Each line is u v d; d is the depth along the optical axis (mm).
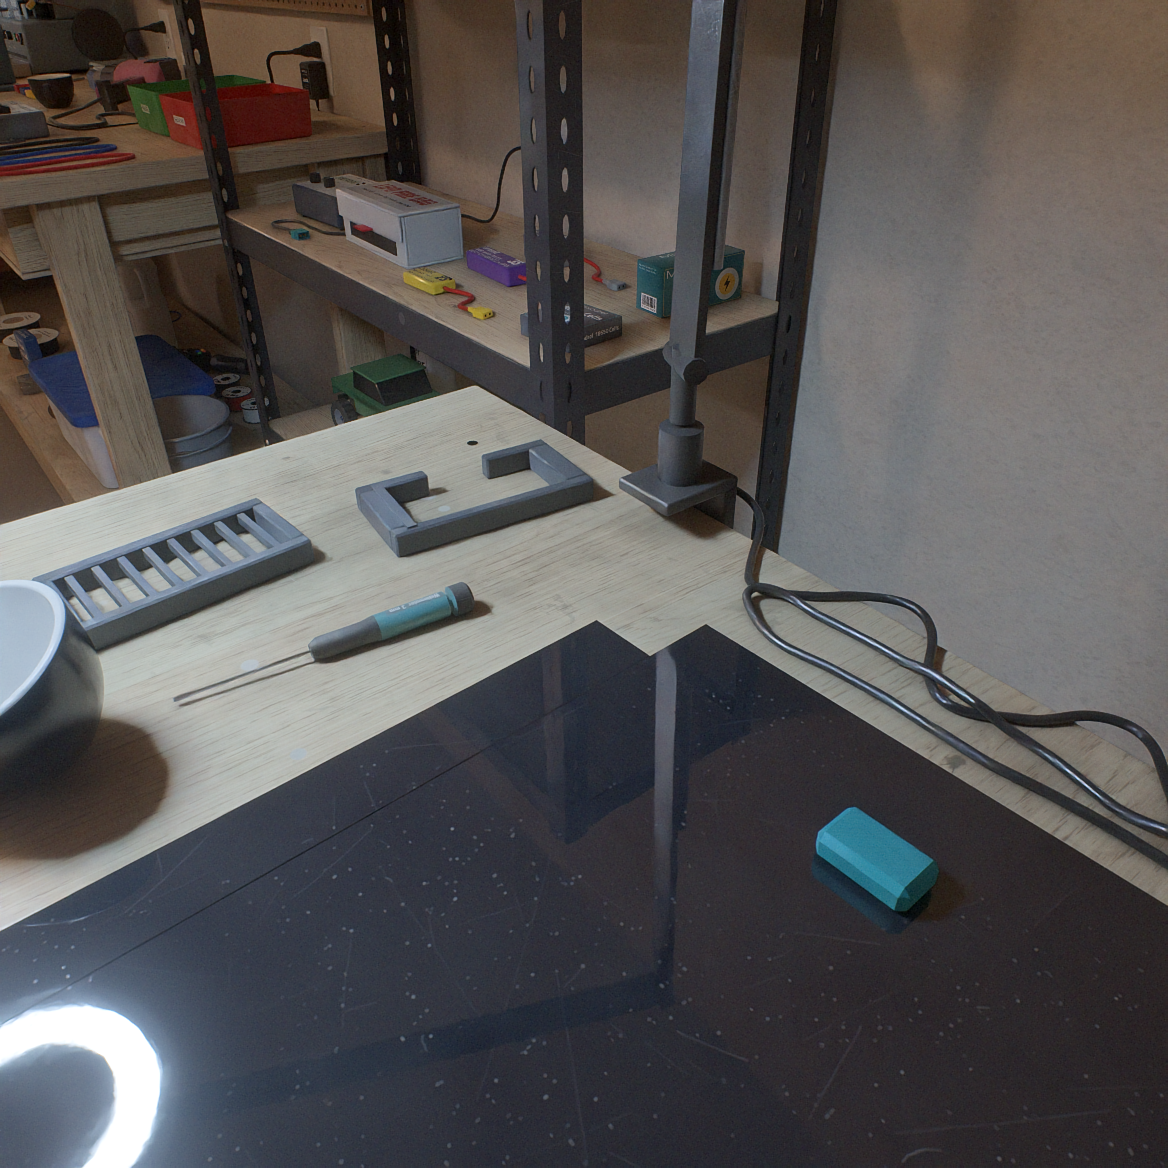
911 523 1087
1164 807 382
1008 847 362
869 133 954
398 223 1186
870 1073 291
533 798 386
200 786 397
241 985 318
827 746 409
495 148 1468
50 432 2292
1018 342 908
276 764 408
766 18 1002
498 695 439
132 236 1542
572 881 352
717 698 435
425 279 1135
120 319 1551
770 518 1231
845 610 496
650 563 535
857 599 501
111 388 1590
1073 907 339
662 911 341
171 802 390
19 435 2751
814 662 456
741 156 1094
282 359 2580
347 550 549
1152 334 809
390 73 1633
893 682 448
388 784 393
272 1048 299
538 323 894
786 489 1228
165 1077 292
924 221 941
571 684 445
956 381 976
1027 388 917
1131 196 783
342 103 1807
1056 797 382
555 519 576
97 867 363
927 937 330
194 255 2885
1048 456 925
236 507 562
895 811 378
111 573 522
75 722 375
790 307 1072
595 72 1235
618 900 345
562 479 591
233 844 368
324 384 2396
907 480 1070
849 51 940
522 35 766
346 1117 281
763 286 1138
